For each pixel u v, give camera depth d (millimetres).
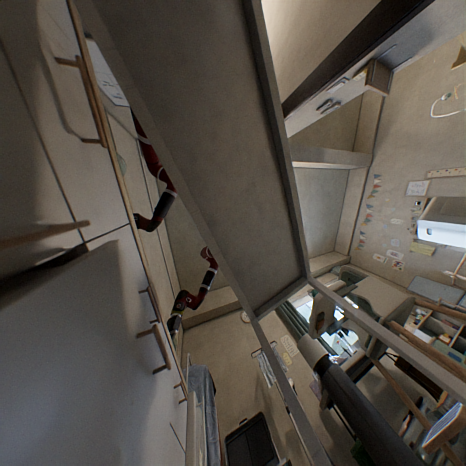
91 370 131
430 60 2327
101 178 256
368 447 686
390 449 643
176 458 391
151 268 1429
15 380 80
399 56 668
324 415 1390
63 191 177
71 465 101
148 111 245
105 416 137
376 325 376
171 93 274
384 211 3262
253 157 382
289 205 471
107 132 288
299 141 2908
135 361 204
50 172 162
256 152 381
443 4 471
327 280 3523
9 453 73
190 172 330
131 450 165
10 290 123
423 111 2489
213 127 322
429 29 550
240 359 1940
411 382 1578
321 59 949
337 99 994
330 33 866
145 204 1519
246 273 490
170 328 639
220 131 330
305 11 1005
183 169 322
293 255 566
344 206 4092
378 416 740
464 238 1193
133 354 203
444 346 1638
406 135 2741
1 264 111
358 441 820
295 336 2209
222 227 403
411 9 480
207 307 2609
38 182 148
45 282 105
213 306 2626
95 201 233
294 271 599
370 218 3562
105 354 151
